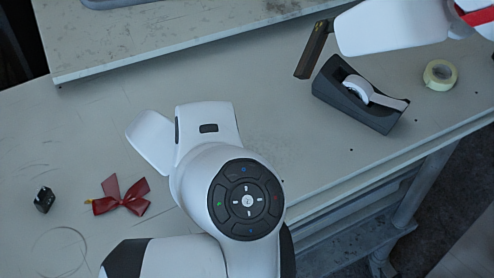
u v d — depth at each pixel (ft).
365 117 3.308
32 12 6.414
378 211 5.304
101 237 3.004
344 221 5.086
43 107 3.386
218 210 1.700
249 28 3.532
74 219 3.049
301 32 3.703
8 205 3.080
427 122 3.391
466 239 3.687
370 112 3.278
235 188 1.718
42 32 3.432
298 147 3.290
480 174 7.083
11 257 2.942
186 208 1.920
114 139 3.291
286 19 3.589
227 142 2.183
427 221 6.766
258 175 1.742
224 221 1.700
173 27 3.471
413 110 3.430
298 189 3.162
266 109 3.411
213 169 1.749
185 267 1.815
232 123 2.208
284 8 3.564
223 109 2.213
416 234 6.684
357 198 4.677
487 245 3.671
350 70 3.356
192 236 1.931
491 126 7.425
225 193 1.709
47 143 3.269
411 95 3.482
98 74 3.510
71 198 3.108
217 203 1.702
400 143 3.317
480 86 3.525
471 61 3.618
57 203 3.092
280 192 1.758
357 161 3.254
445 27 1.751
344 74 3.383
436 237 6.671
